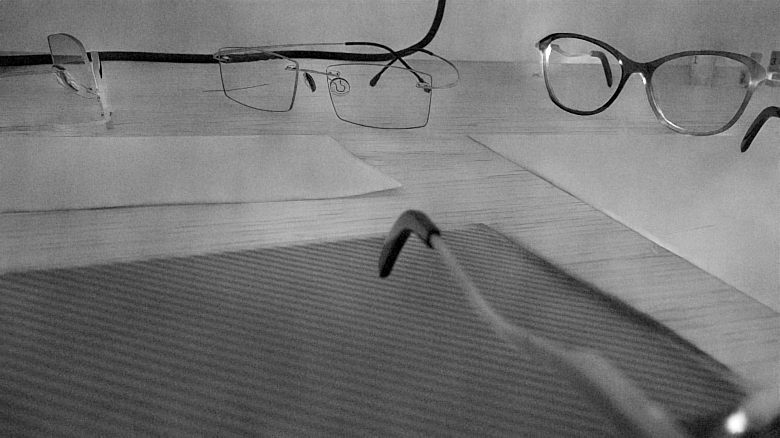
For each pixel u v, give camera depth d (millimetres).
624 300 213
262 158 326
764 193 332
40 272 200
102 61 550
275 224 251
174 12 612
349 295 200
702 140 432
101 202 257
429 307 196
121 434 137
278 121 402
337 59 646
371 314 190
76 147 322
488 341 181
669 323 201
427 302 199
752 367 181
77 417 141
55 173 286
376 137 383
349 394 155
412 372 165
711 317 207
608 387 89
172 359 163
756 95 628
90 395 148
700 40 825
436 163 342
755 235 275
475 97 519
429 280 213
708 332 198
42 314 178
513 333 116
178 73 524
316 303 194
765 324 205
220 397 151
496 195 302
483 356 174
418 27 696
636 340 186
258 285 202
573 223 275
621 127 455
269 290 199
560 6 746
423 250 234
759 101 597
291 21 650
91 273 201
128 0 596
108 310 182
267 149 341
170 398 149
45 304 183
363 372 163
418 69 630
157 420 142
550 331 188
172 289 196
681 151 400
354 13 669
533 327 190
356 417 147
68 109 393
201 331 176
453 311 195
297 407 149
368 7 672
